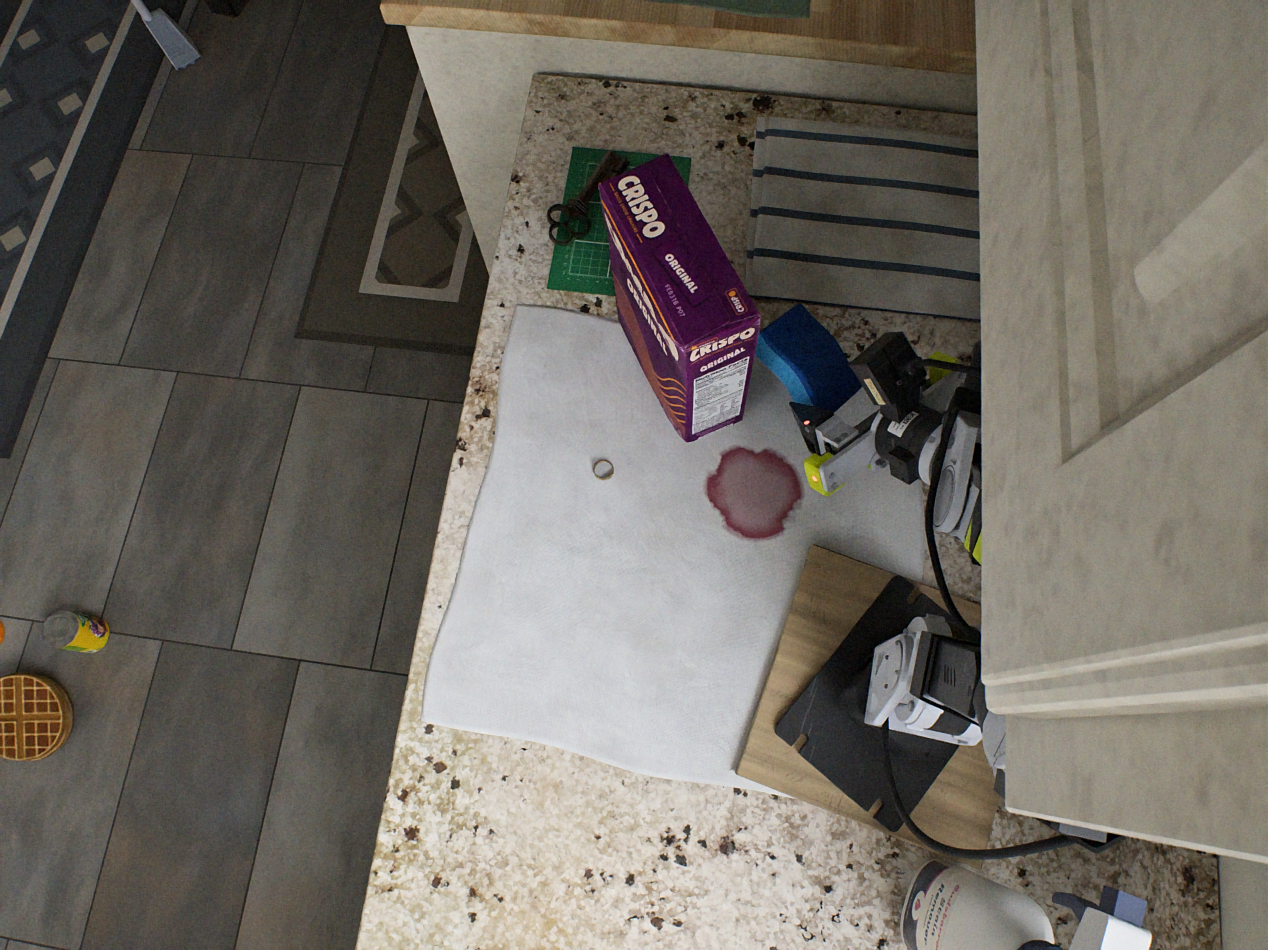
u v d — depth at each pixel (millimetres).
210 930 1488
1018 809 227
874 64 853
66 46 2134
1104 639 156
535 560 750
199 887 1510
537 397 800
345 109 2052
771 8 843
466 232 1923
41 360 1849
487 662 723
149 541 1718
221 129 2043
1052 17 222
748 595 737
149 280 1912
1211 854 573
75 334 1873
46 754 1572
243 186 1988
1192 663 133
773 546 750
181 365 1842
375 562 1695
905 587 716
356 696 1613
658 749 698
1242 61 133
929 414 637
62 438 1794
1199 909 562
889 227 845
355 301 1873
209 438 1786
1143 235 160
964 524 523
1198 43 147
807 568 732
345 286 1886
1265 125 126
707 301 587
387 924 661
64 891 1511
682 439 783
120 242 1947
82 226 1955
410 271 1894
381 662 1632
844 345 811
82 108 2067
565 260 843
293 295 1891
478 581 745
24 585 1694
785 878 666
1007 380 220
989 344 236
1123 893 424
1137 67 169
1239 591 120
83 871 1521
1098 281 191
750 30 836
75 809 1556
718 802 685
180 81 2095
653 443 783
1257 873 533
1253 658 119
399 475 1751
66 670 1638
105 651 1649
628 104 906
